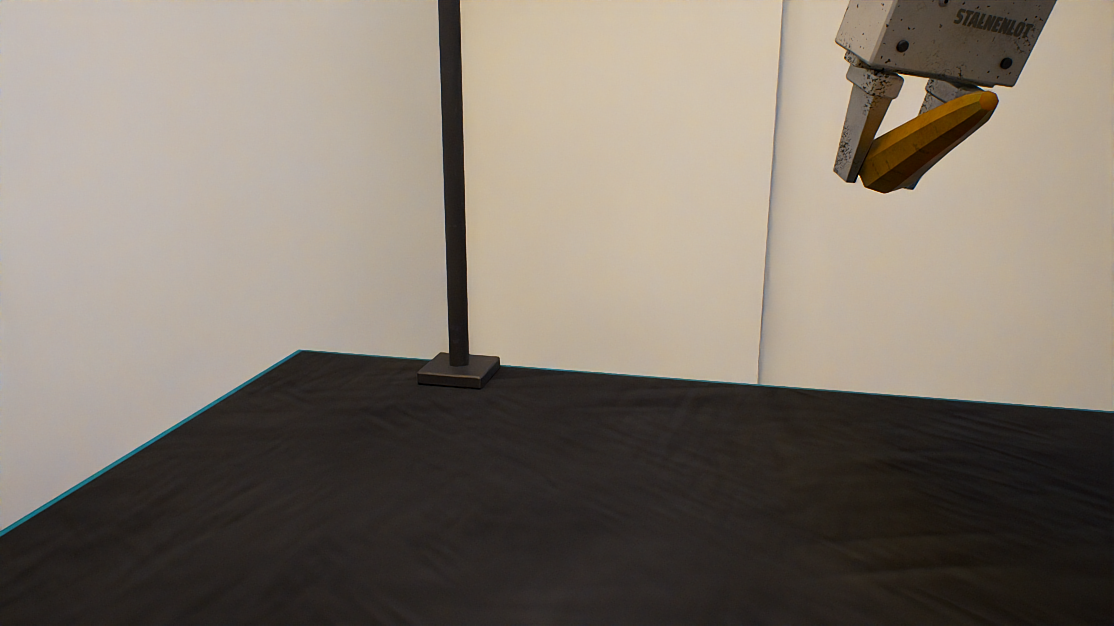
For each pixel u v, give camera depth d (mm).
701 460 634
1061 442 664
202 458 639
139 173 897
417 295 1608
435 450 651
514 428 691
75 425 838
